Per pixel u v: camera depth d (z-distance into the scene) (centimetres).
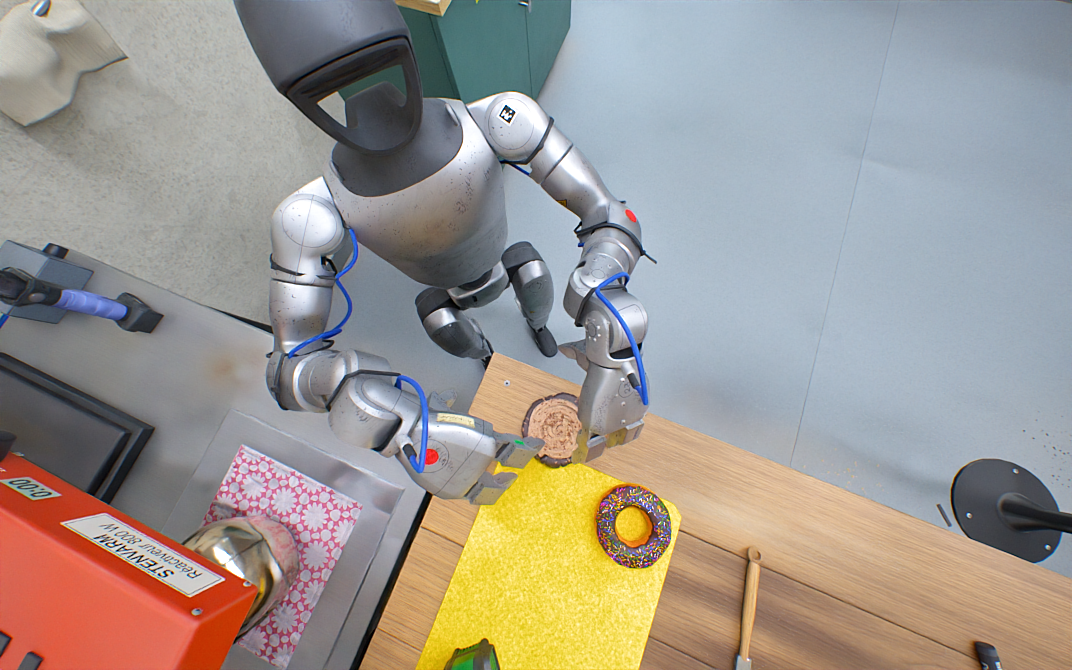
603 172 167.8
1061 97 163.4
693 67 178.8
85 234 82.1
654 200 162.9
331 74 25.9
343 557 57.5
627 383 38.6
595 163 169.2
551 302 95.4
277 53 24.2
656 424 54.9
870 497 130.3
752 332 146.6
